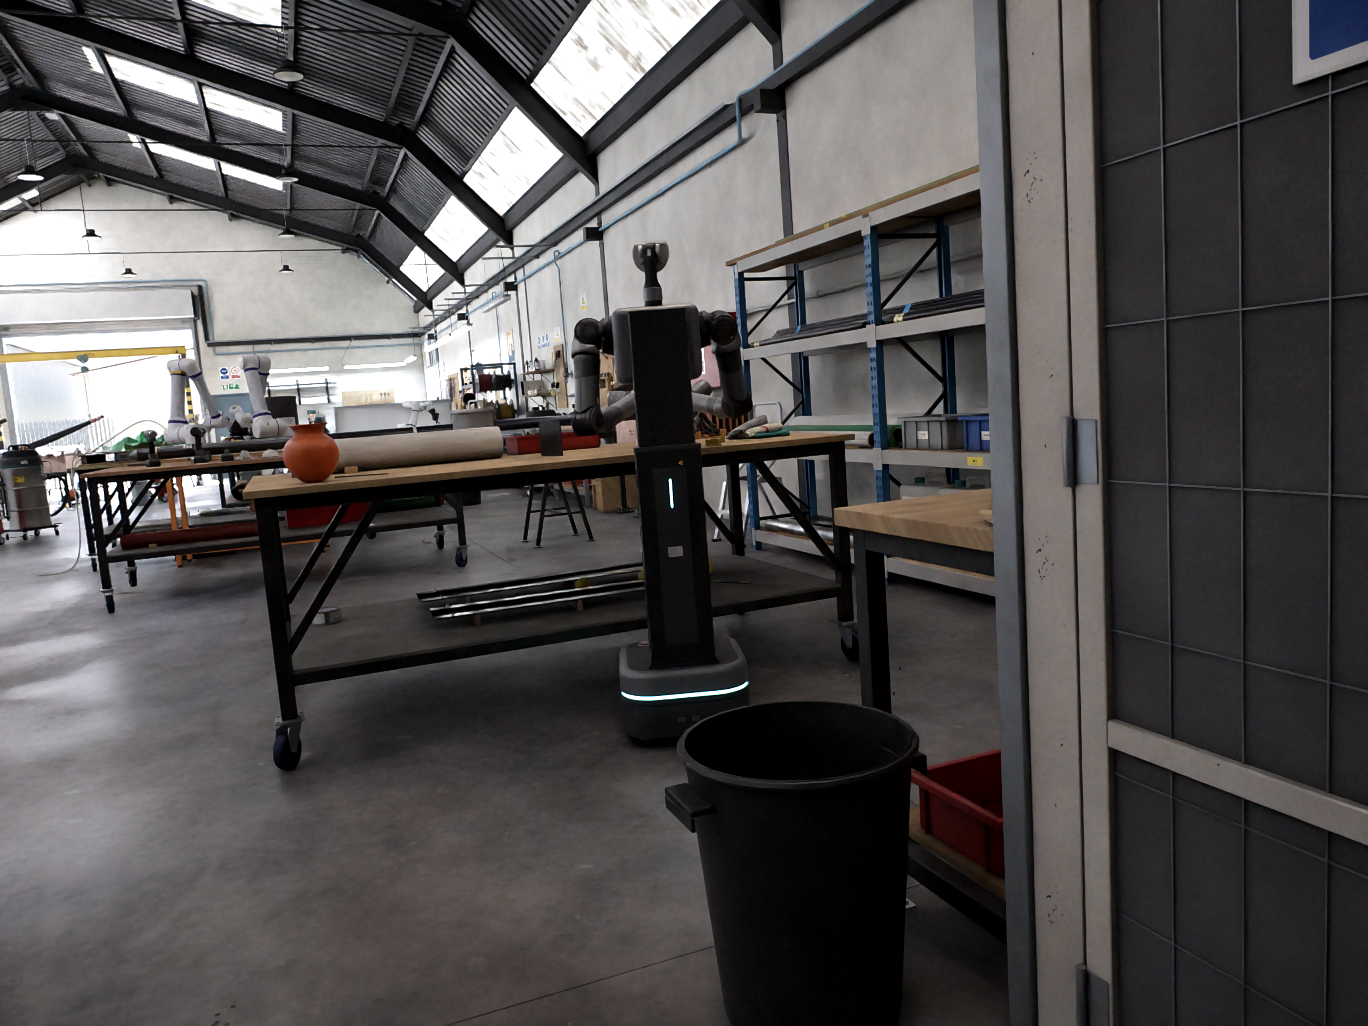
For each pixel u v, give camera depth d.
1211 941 1.141
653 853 2.391
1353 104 0.889
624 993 1.829
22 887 2.454
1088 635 1.253
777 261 6.693
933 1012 1.705
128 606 6.547
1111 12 1.125
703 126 8.160
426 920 2.150
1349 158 0.898
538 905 2.180
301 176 17.998
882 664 1.967
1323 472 0.955
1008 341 1.316
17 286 22.359
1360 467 0.921
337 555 8.339
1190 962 1.173
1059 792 1.335
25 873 2.534
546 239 13.048
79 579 8.050
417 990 1.888
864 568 1.939
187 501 16.861
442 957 1.997
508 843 2.506
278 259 24.357
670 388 3.055
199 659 4.834
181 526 8.710
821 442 3.791
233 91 13.594
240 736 3.556
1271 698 1.034
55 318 22.248
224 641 5.212
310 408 24.922
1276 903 1.055
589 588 3.954
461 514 7.137
